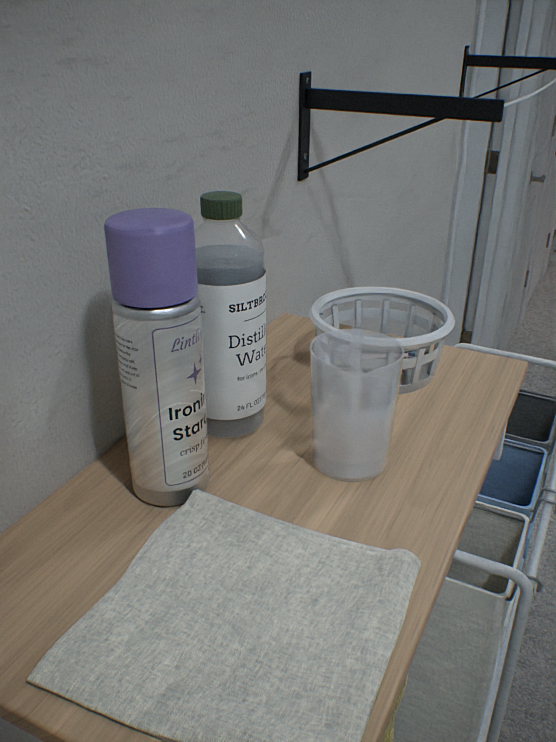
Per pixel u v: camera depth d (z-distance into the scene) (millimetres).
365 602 474
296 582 498
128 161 593
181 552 523
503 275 2901
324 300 806
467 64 1550
